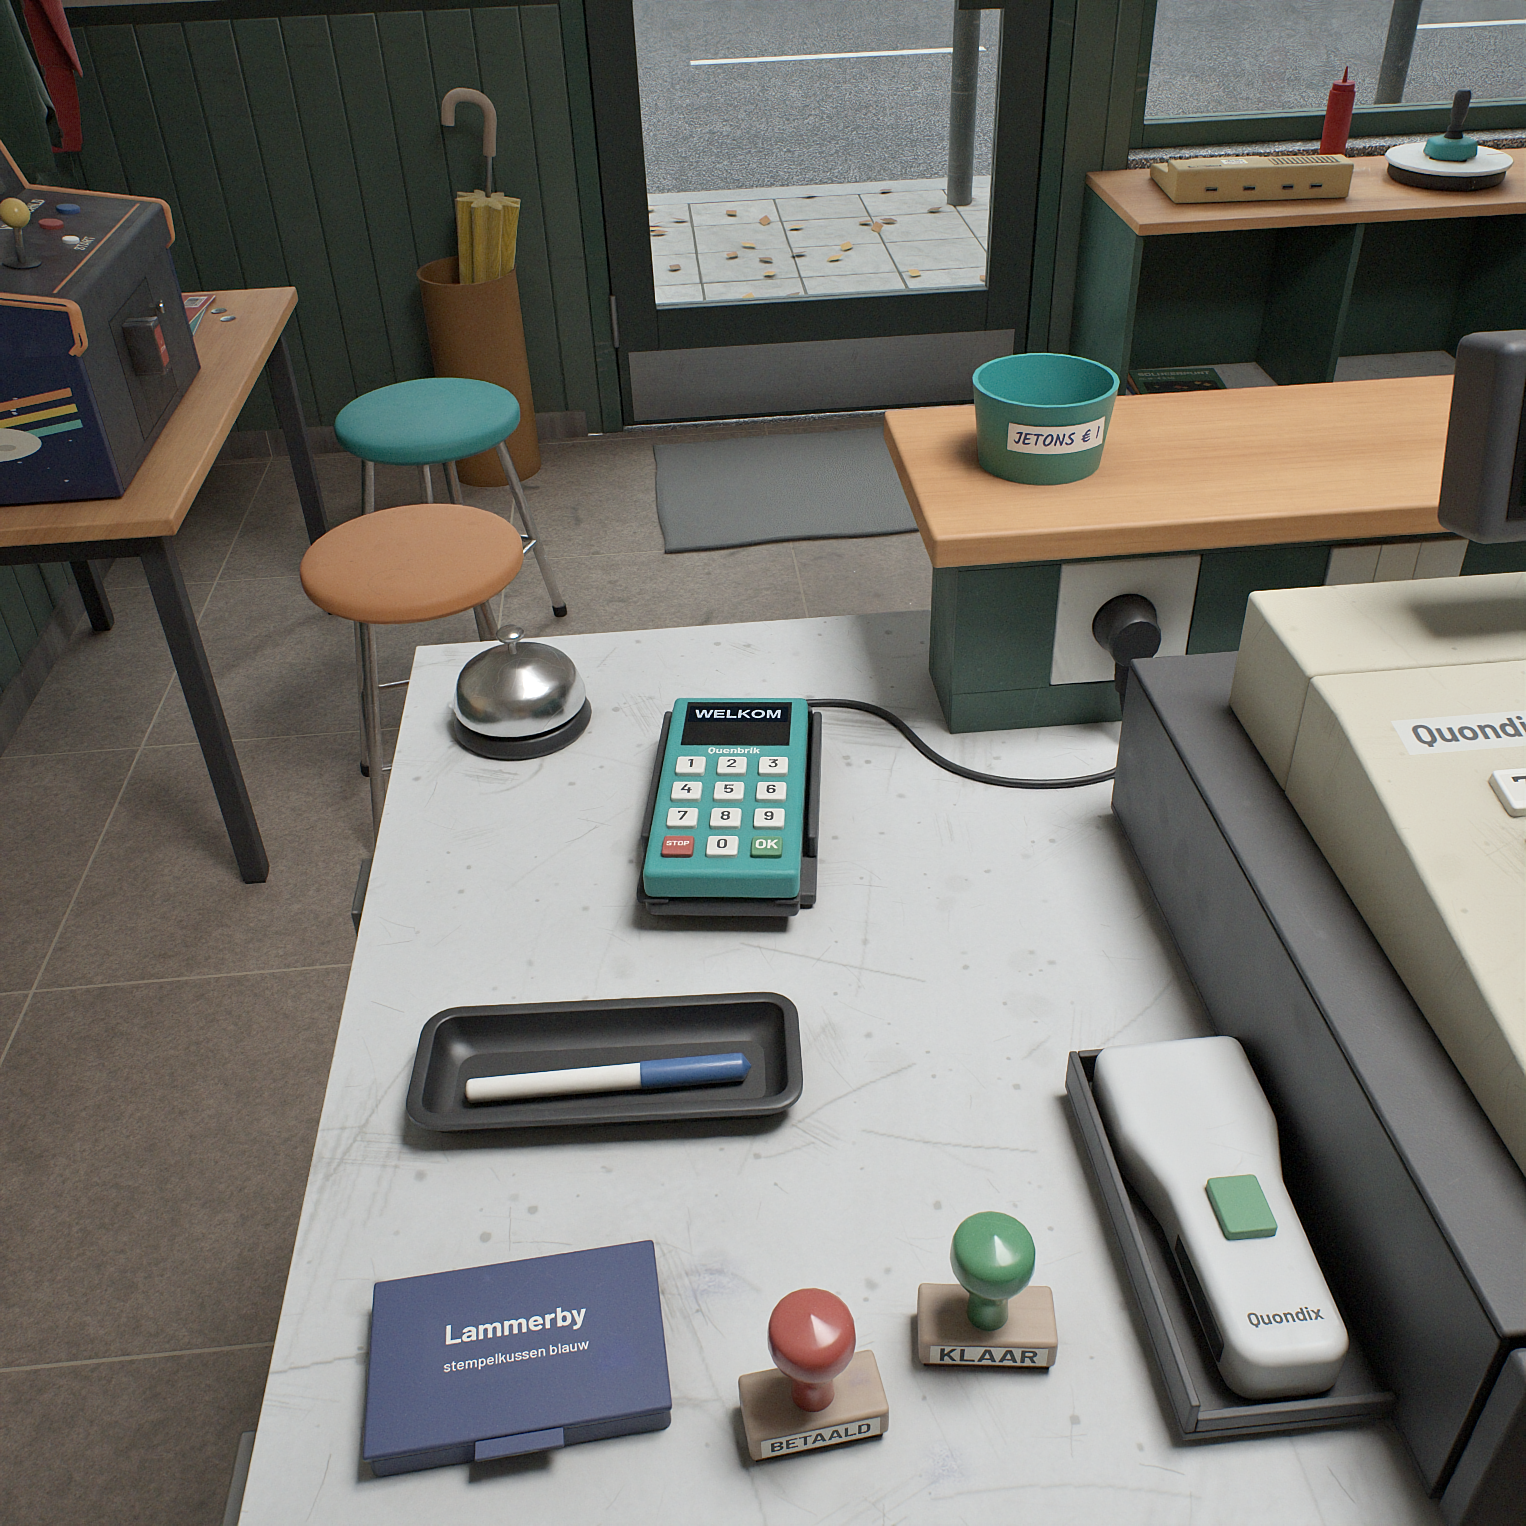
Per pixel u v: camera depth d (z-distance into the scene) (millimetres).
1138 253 3033
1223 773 690
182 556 3126
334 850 2298
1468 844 561
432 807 860
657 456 3458
